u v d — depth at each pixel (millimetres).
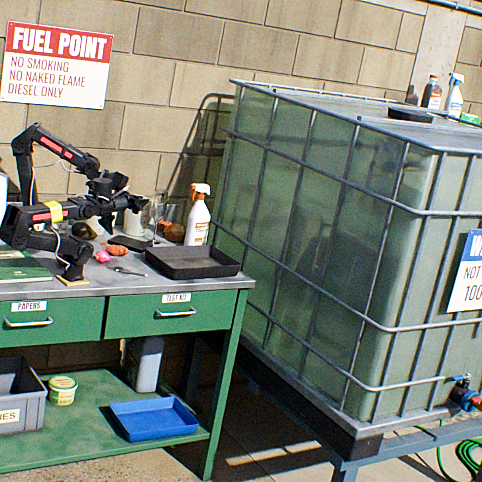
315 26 3441
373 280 2455
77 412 2954
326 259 2649
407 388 2600
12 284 2355
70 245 2390
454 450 3637
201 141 3327
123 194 2507
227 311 2794
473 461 3538
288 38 3387
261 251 2959
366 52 3653
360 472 3312
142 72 3067
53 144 2606
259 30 3293
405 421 2625
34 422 2754
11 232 2219
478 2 3943
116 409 2987
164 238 3095
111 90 3021
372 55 3679
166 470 3070
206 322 2759
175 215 3297
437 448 3458
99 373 3291
